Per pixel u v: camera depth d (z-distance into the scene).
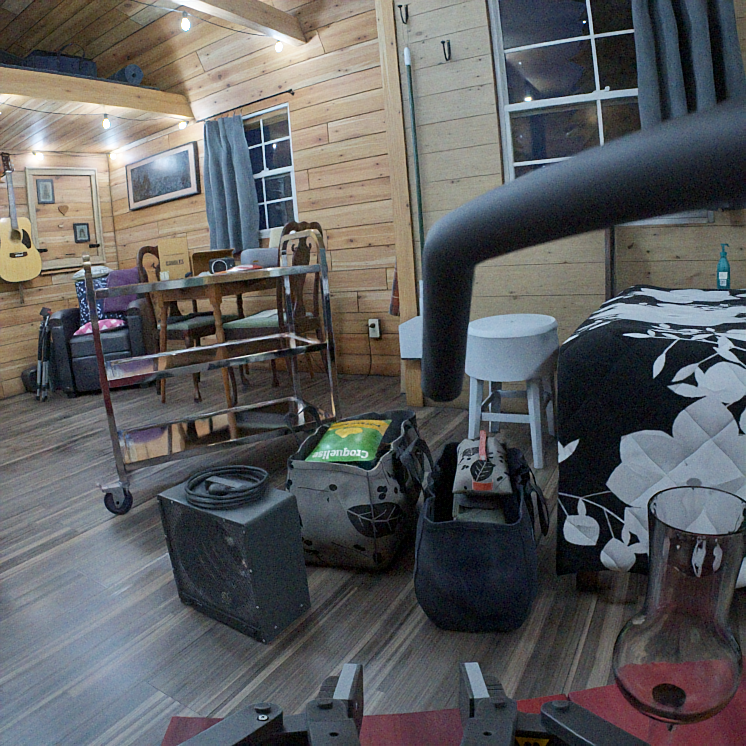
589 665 0.938
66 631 1.132
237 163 3.632
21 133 3.415
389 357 3.504
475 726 0.124
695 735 0.247
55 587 1.319
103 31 3.499
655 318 1.242
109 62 3.836
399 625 1.134
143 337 3.710
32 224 3.975
